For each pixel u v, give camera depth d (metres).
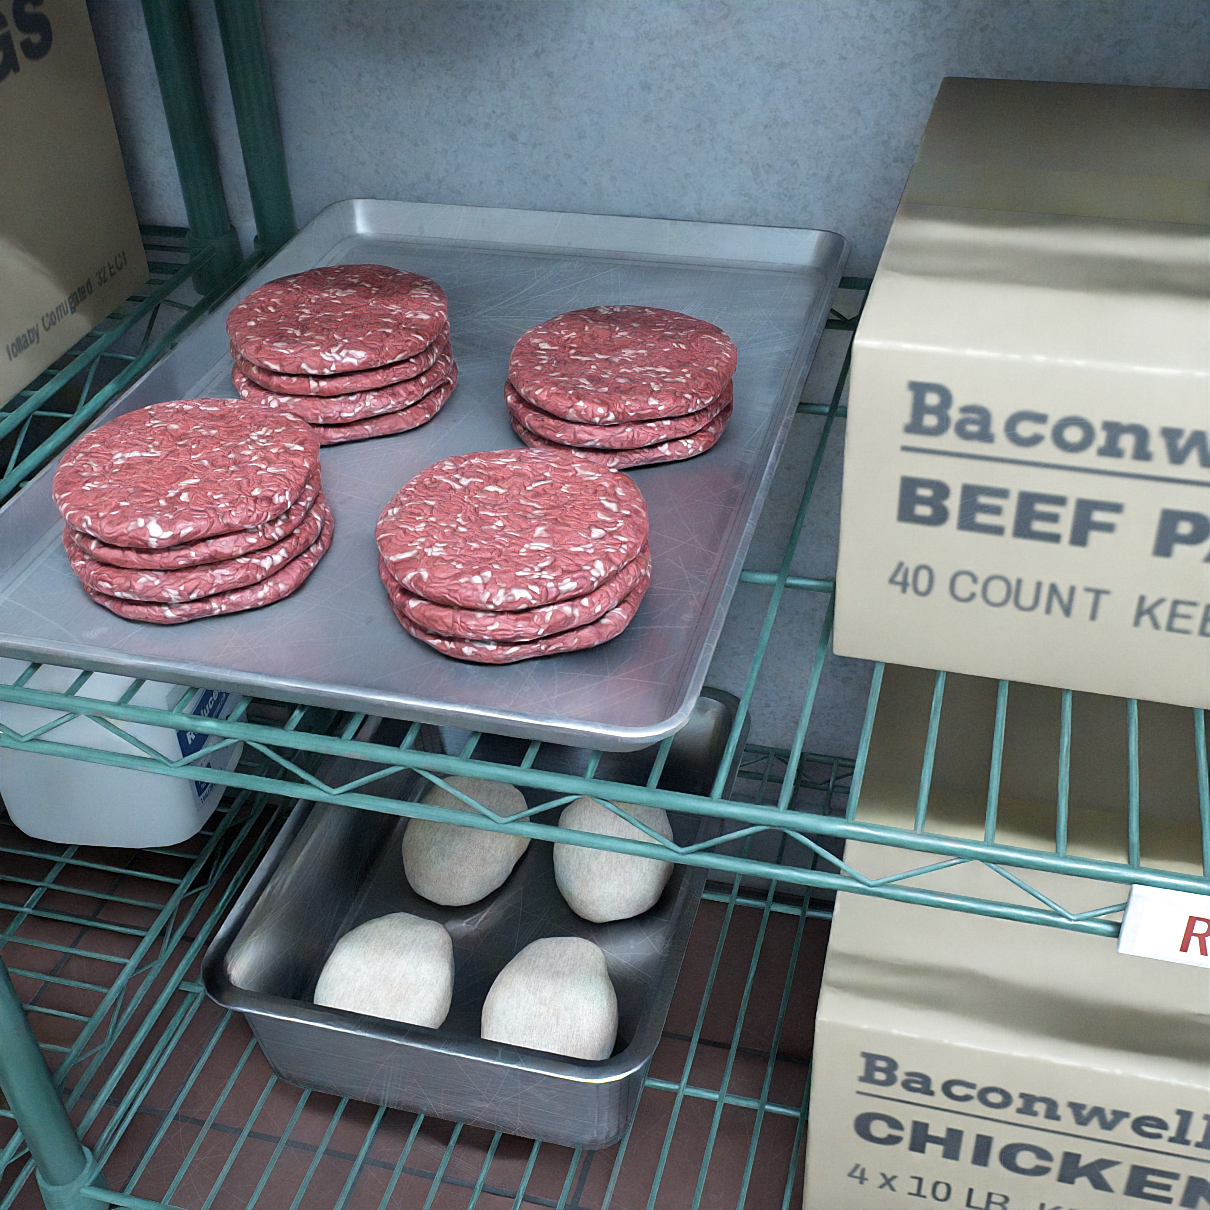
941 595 0.564
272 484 0.616
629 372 0.709
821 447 0.728
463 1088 0.835
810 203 0.884
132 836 1.040
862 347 0.515
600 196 0.917
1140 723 0.871
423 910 1.000
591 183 0.913
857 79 0.835
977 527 0.542
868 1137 0.756
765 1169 1.021
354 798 0.584
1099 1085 0.690
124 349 1.084
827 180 0.873
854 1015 0.713
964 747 0.860
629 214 0.919
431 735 1.091
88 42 0.825
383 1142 1.049
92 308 0.859
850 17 0.817
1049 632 0.560
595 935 0.977
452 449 0.737
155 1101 1.084
